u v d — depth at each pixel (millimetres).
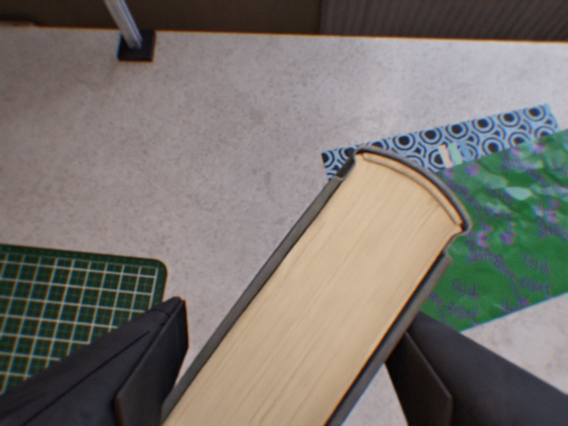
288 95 656
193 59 677
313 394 106
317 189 608
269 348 106
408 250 108
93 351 90
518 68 669
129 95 657
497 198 600
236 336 106
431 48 682
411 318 104
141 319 108
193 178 614
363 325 107
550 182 607
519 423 66
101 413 73
